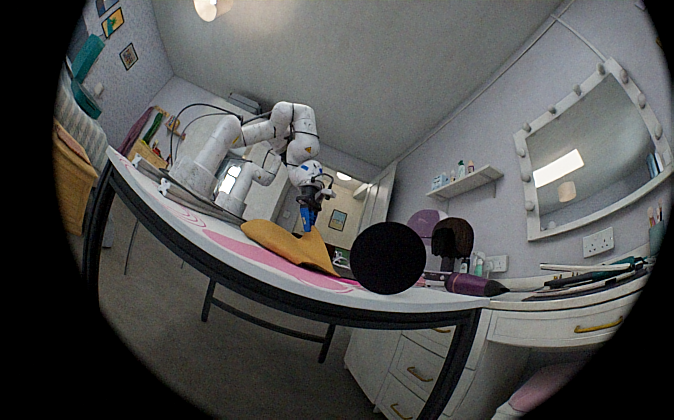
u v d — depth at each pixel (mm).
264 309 1163
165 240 142
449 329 362
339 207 4220
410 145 2512
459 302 238
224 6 920
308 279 231
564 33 610
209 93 2615
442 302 234
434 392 133
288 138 778
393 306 211
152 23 1255
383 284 262
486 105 1341
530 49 941
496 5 892
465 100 1674
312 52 1683
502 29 1016
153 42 1493
